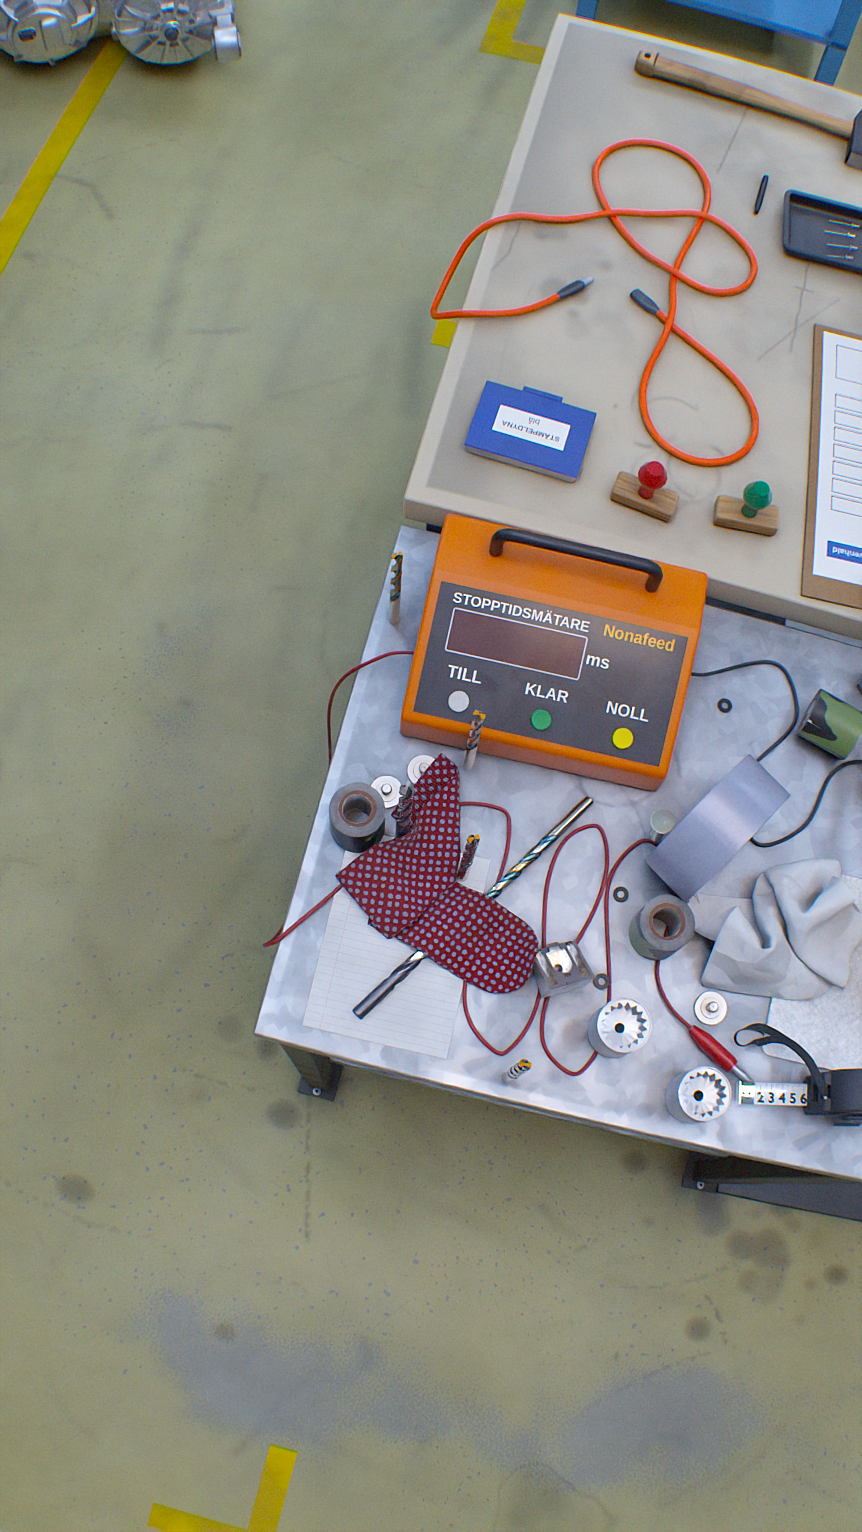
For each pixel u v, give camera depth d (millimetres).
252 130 2342
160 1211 1749
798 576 1198
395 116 2367
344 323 2202
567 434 1213
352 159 2325
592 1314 1733
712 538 1205
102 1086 1798
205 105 2361
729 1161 1621
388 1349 1706
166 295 2207
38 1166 1757
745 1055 1100
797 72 2482
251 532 2069
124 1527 1602
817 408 1254
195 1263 1729
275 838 1920
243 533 2068
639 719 1120
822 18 2308
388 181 2311
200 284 2217
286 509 2085
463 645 1120
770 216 1336
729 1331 1731
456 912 1113
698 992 1116
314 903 1124
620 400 1247
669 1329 1729
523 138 1352
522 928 1120
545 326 1270
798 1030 1106
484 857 1143
